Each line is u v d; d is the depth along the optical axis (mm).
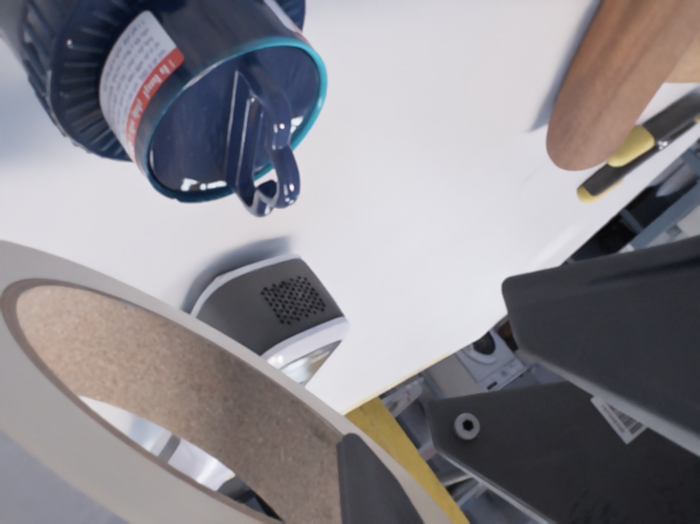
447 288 675
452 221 489
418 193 395
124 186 215
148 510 68
